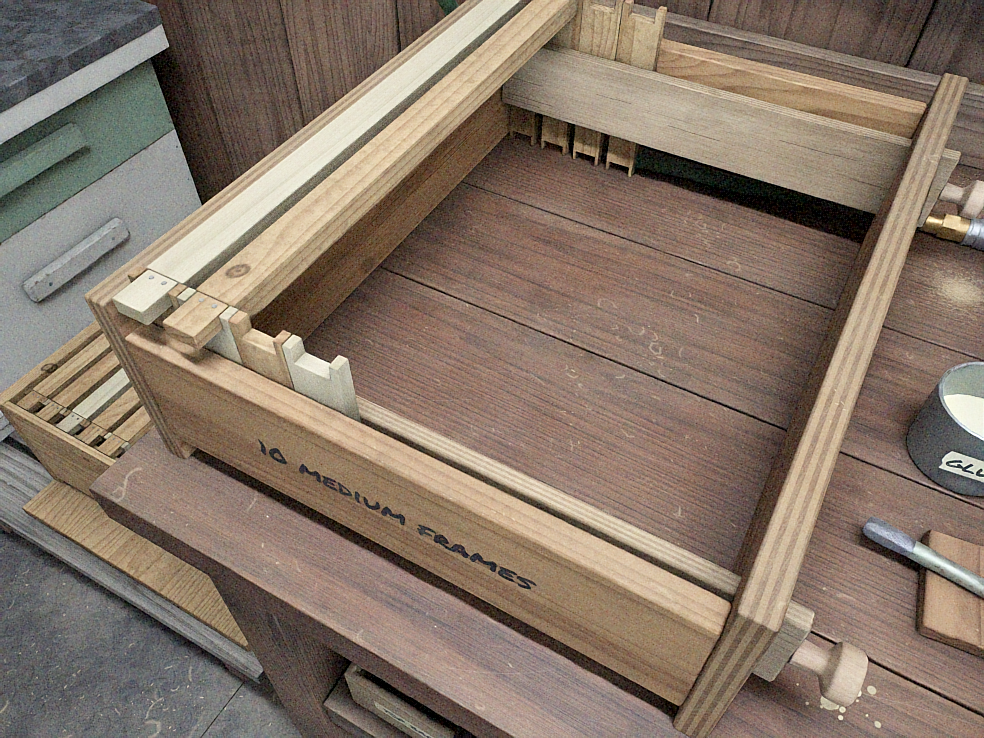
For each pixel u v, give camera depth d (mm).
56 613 1370
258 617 677
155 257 457
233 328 415
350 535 508
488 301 650
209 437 489
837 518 520
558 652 460
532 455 550
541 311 643
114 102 1185
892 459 551
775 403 582
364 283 662
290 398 422
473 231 708
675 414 575
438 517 402
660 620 358
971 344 622
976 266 681
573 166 773
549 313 641
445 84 566
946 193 615
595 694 445
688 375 599
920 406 582
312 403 420
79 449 981
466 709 441
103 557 1090
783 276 672
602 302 650
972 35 730
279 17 1130
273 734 1244
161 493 528
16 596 1390
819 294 658
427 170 688
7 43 1082
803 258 687
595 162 770
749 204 736
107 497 526
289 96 1230
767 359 610
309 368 405
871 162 626
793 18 792
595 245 697
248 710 1267
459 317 637
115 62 1136
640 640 382
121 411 1024
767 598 324
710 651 356
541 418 571
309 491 468
